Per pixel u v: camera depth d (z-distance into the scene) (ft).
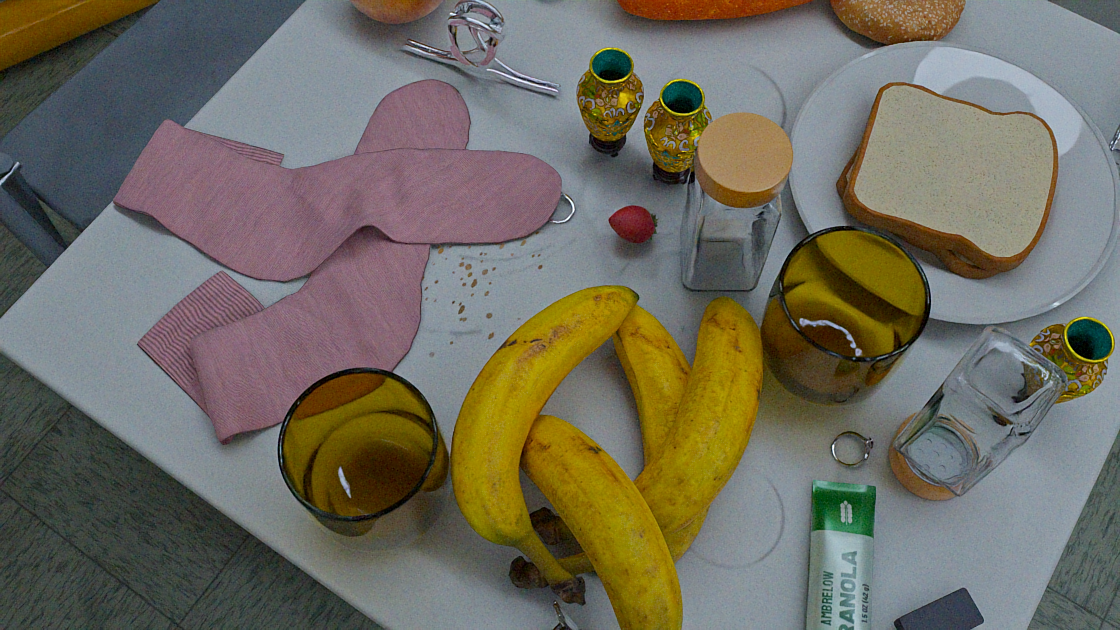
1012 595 1.851
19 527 4.386
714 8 2.308
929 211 2.060
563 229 2.168
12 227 3.031
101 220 2.189
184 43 3.598
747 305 2.092
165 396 2.024
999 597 1.850
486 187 2.200
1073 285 2.033
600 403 2.010
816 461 1.958
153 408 2.014
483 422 1.762
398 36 2.381
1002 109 2.239
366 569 1.883
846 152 2.204
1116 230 2.075
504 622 1.842
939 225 2.046
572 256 2.142
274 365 2.029
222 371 1.989
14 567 4.317
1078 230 2.102
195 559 4.325
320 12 2.412
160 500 4.430
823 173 2.165
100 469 4.488
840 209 2.135
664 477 1.722
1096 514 4.363
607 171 2.226
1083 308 2.082
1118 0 4.876
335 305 2.089
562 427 1.796
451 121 2.272
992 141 2.126
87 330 2.084
